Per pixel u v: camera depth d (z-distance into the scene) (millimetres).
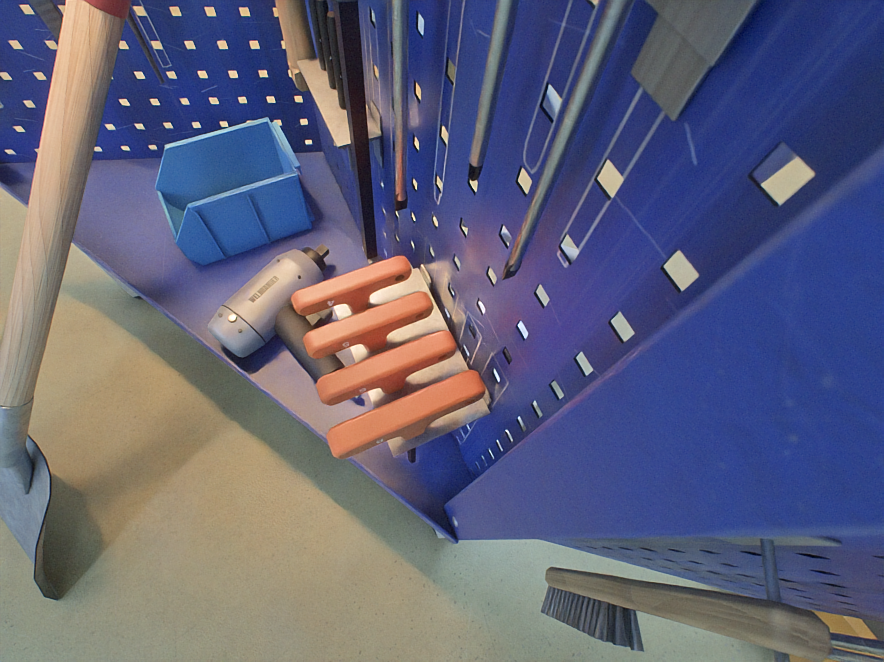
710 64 98
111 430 837
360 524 803
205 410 867
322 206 675
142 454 824
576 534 156
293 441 855
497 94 141
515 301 242
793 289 57
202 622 724
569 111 108
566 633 757
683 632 772
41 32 517
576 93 104
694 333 75
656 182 127
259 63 581
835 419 58
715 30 94
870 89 78
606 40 92
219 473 820
